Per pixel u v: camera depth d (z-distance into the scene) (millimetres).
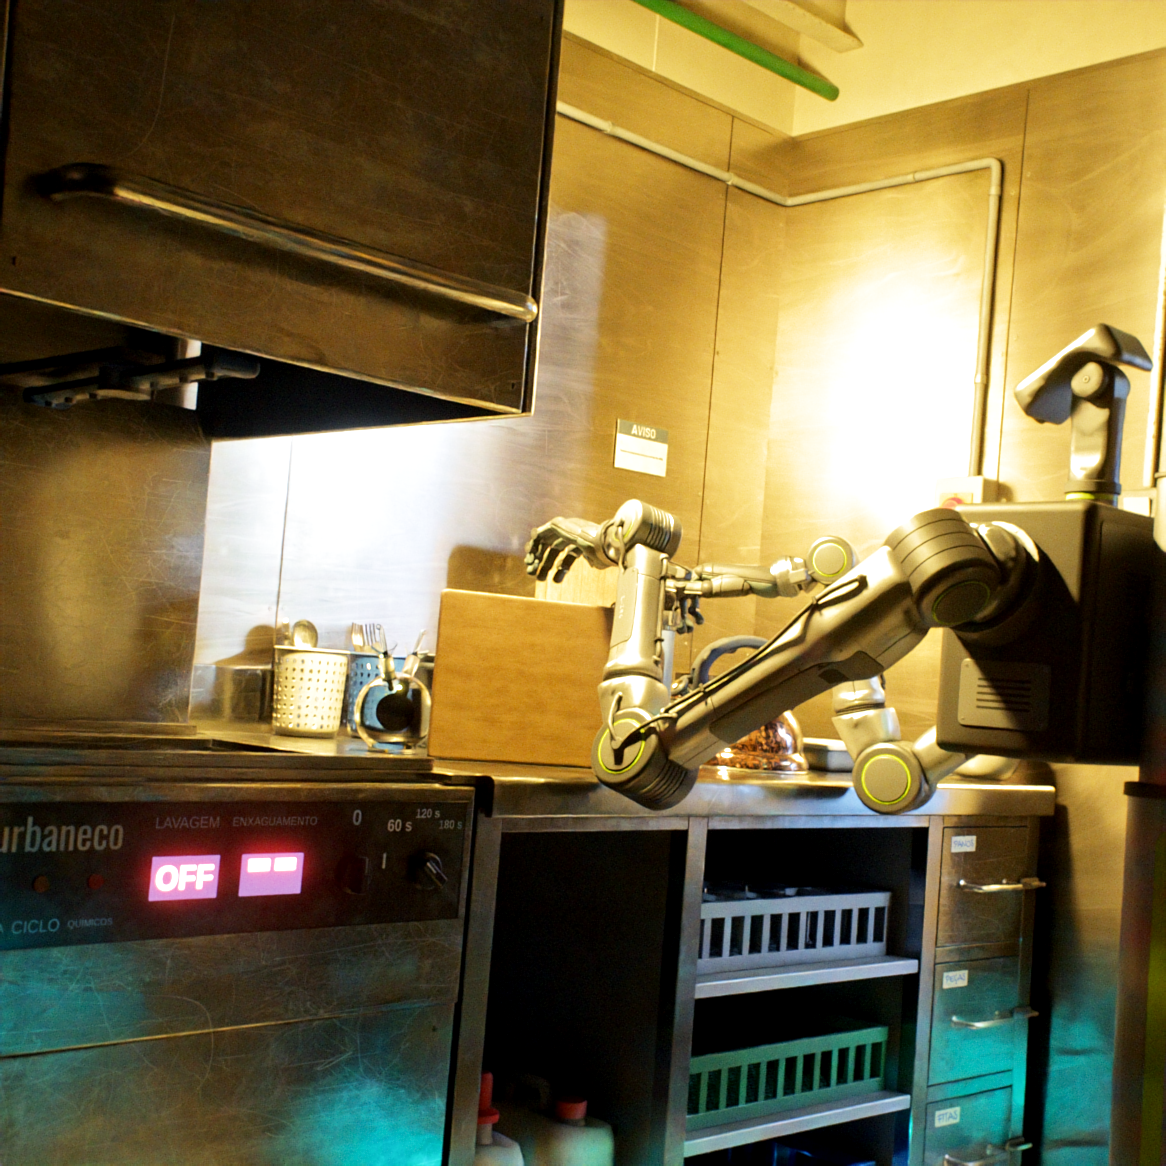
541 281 1915
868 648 1823
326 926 1753
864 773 2327
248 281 1636
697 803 2173
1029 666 1838
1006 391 3005
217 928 1658
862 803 2332
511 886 2436
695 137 3209
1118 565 1845
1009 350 3009
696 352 3229
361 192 1730
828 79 3368
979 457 3033
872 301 3237
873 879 2671
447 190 1812
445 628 2153
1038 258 2984
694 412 3229
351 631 2617
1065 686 1807
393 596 2713
